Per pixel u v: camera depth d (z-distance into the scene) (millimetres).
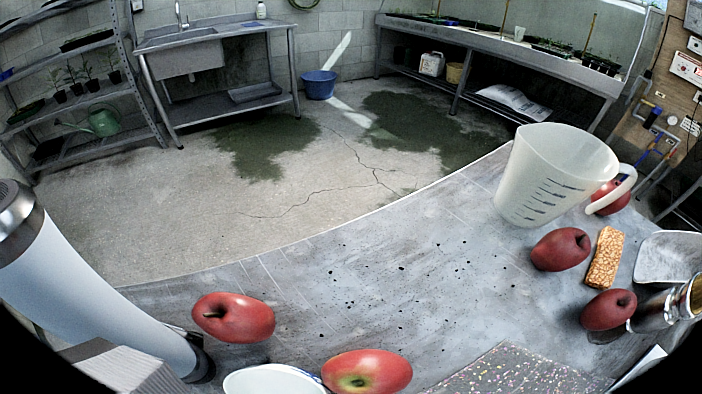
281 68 2214
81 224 772
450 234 269
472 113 2154
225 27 1459
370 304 184
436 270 222
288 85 2362
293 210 1166
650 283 110
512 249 239
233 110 1681
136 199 1063
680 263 117
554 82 1892
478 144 1733
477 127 1943
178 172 1319
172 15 1408
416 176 1430
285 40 2064
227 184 1284
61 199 863
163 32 1434
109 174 1188
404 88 2577
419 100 2338
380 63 2803
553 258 180
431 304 182
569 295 159
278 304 175
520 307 161
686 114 728
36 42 760
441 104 2284
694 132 688
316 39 2217
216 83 1950
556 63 1226
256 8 1681
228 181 1306
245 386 59
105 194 1030
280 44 2063
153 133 1405
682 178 898
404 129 1881
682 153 776
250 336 107
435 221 288
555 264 176
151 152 1456
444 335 143
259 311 134
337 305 181
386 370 81
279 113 2025
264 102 1804
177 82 1744
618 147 1531
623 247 201
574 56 1454
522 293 179
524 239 251
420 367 105
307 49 2234
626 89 1359
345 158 1558
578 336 95
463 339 135
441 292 195
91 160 1267
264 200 1208
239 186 1280
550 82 1924
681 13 539
